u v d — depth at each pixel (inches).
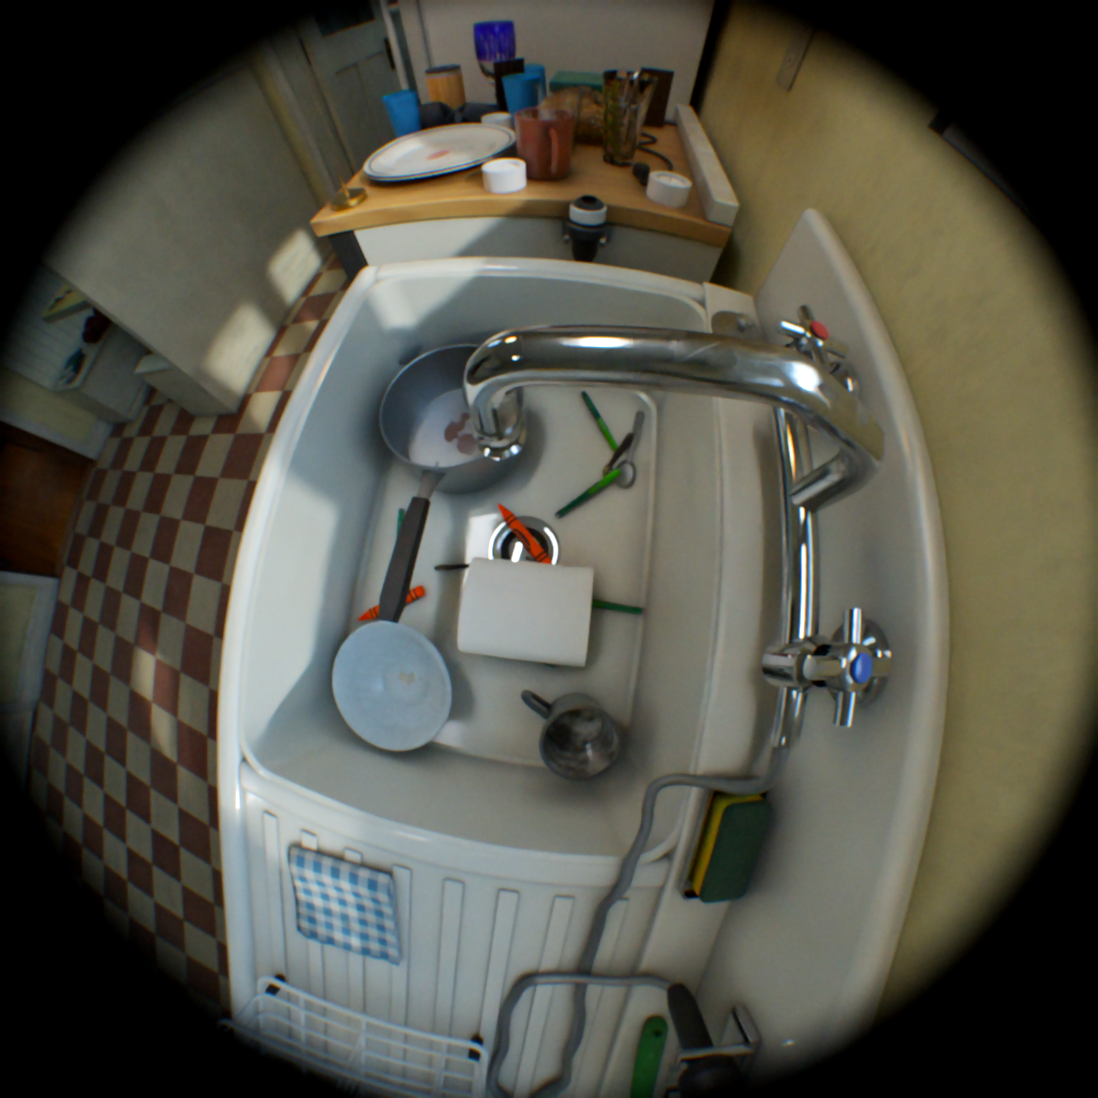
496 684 17.22
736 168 15.29
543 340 4.41
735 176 15.66
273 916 7.92
